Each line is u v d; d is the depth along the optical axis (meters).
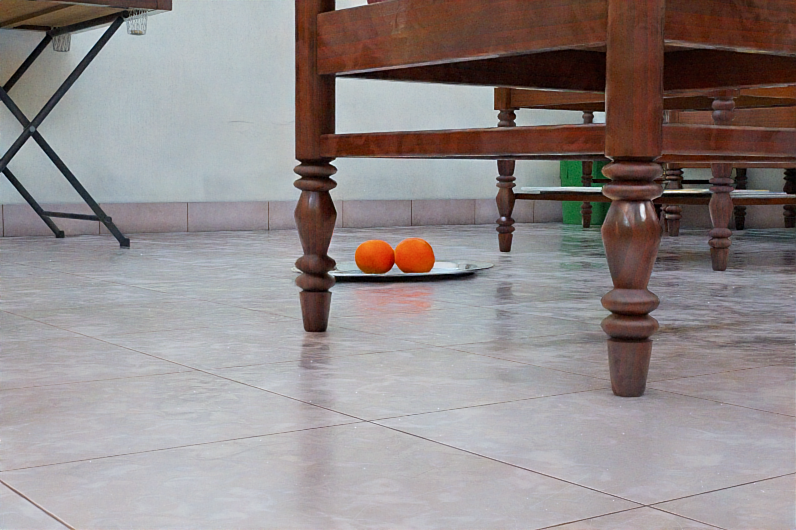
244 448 0.890
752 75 1.673
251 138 4.162
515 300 1.928
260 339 1.467
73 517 0.711
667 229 4.164
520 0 1.190
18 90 3.692
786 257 2.948
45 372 1.220
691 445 0.907
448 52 1.285
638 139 1.071
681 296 2.003
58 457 0.860
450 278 2.321
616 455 0.874
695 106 3.087
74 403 1.059
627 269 1.087
